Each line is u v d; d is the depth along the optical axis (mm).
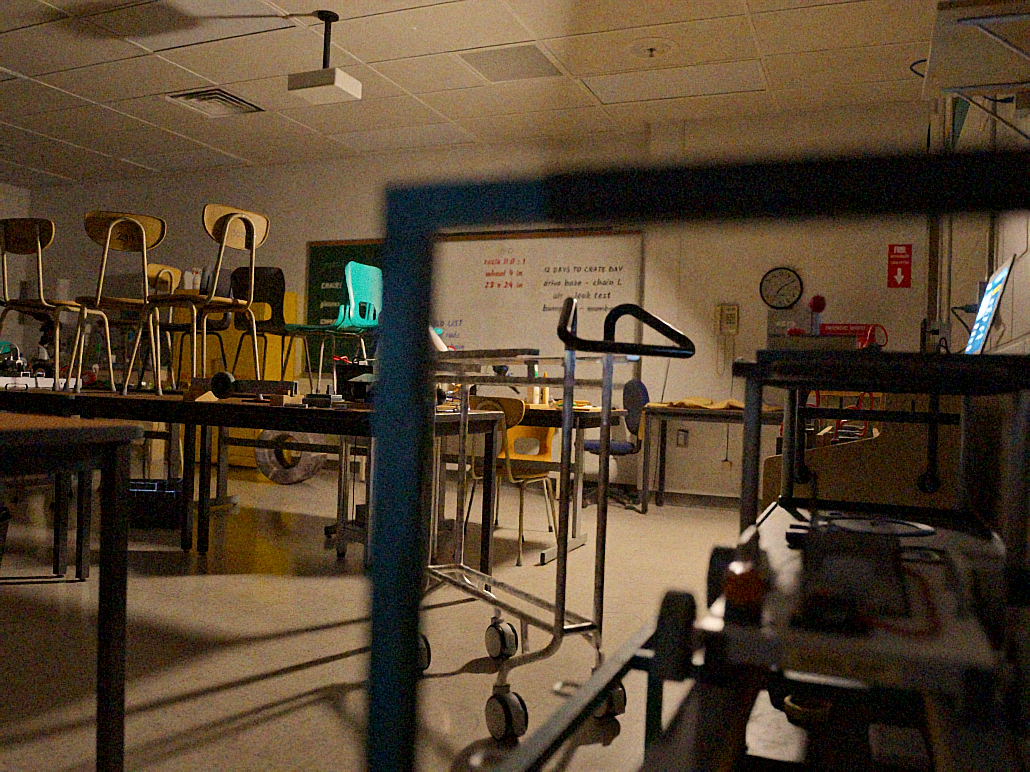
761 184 370
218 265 3385
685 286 6277
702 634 803
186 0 4557
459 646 2695
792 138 5990
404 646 439
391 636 441
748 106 5958
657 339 6354
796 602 802
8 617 2756
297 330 4965
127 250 3628
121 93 6135
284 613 2986
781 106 5923
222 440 5340
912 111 5681
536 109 6232
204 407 3003
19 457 1379
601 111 6216
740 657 790
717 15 4531
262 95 6115
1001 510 2163
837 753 1527
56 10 4697
